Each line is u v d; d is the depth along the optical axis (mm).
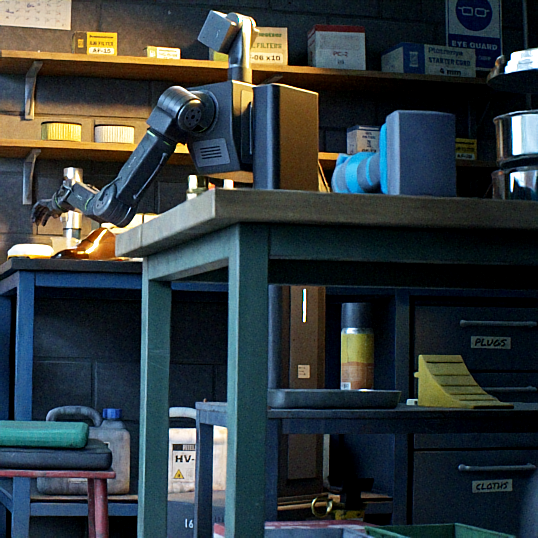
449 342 3887
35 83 4490
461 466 3846
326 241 1623
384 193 1705
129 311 4446
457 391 2437
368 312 2633
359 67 4413
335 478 2488
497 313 3914
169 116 3461
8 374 4310
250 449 1585
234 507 1576
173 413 3906
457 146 4396
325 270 2157
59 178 4468
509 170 1916
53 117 4491
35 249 4197
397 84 4463
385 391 2334
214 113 3514
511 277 2193
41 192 4455
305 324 3403
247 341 1598
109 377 4416
